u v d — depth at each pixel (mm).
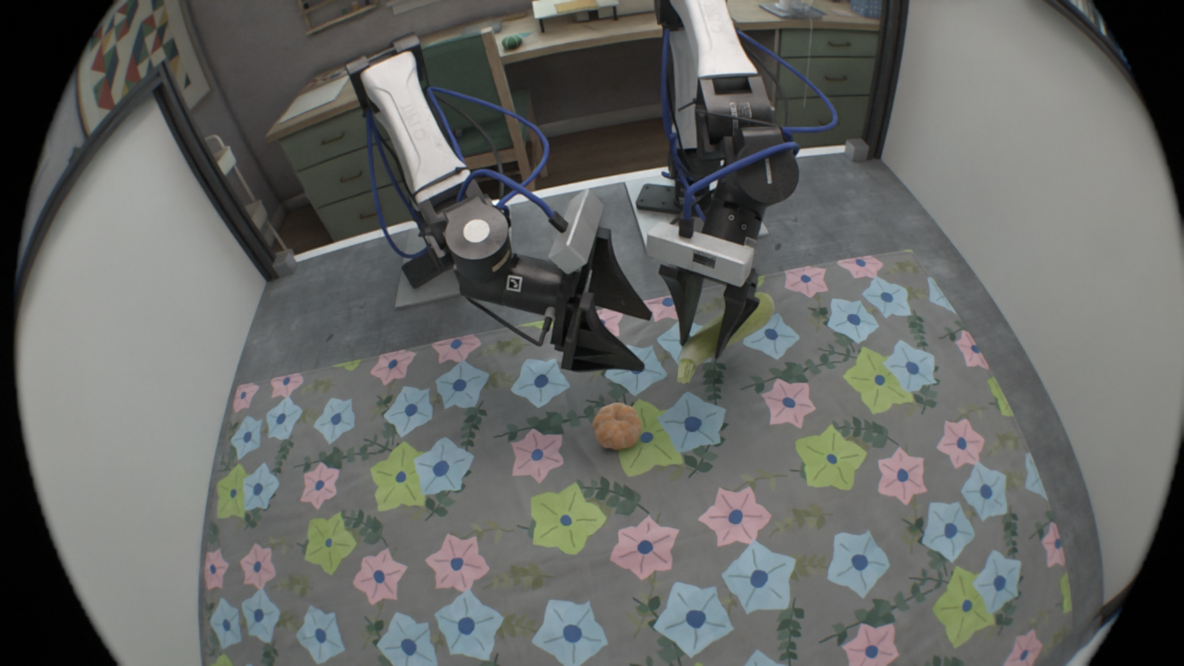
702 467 585
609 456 609
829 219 828
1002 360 601
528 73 2283
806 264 767
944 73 634
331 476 630
